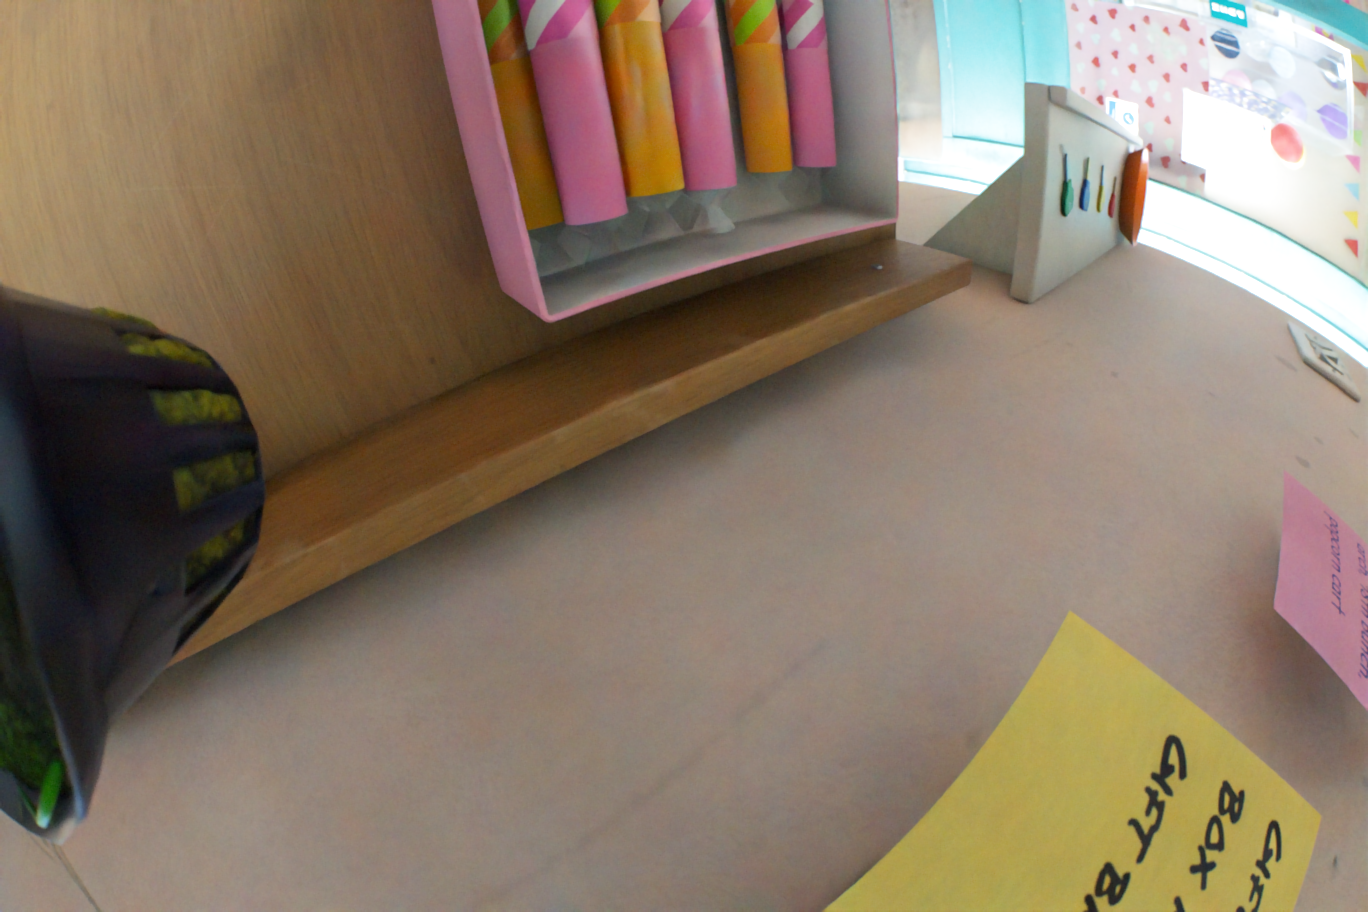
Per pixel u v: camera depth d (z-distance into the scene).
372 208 0.129
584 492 0.173
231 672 0.118
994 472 0.147
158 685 0.110
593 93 0.110
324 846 0.075
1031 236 0.228
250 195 0.103
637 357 0.168
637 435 0.155
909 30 1.096
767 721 0.098
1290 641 0.050
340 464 0.143
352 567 0.121
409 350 0.159
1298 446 0.100
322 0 0.082
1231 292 0.269
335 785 0.090
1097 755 0.053
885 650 0.106
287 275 0.123
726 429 0.191
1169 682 0.069
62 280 0.068
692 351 0.165
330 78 0.099
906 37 1.124
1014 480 0.141
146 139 0.071
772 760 0.091
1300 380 0.134
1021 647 0.096
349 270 0.134
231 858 0.065
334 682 0.117
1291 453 0.099
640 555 0.146
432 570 0.152
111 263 0.080
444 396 0.169
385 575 0.152
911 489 0.148
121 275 0.085
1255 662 0.056
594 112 0.113
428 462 0.135
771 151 0.170
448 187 0.139
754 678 0.108
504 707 0.109
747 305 0.193
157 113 0.069
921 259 0.225
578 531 0.158
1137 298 0.257
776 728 0.097
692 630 0.122
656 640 0.121
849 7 0.141
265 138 0.097
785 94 0.159
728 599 0.128
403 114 0.118
